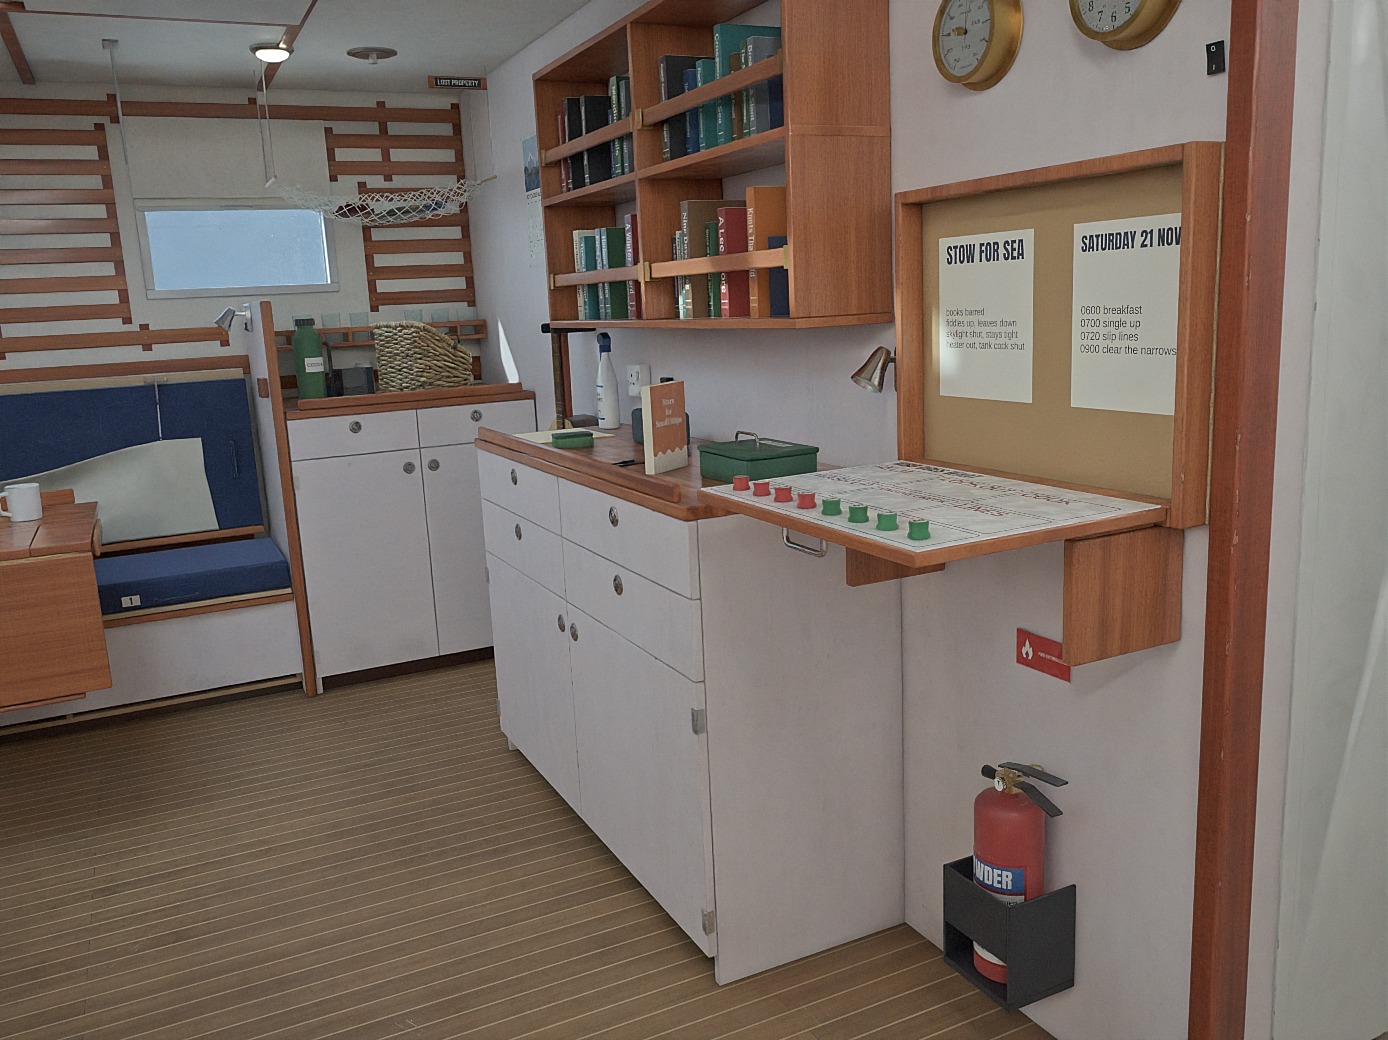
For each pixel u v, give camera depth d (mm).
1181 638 1530
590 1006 2015
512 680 3007
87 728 3540
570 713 2588
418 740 3303
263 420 3876
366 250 4211
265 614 3684
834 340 2196
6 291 3730
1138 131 1487
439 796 2916
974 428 1840
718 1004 2002
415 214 3787
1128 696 1629
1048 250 1643
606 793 2432
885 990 2018
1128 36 1455
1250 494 1421
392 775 3063
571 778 2645
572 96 2972
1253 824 1526
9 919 2414
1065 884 1800
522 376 4015
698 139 2356
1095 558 1433
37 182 3728
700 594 1915
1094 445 1611
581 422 3303
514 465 2737
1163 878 1613
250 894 2467
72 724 3523
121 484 3838
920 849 2153
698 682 1943
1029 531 1356
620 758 2324
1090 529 1393
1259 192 1345
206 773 3140
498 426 3866
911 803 2161
